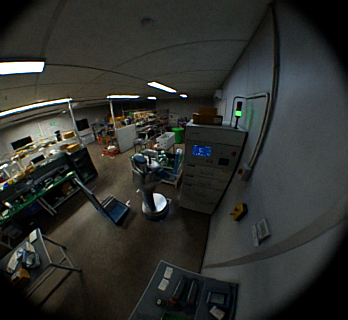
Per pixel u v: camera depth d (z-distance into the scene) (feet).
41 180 5.471
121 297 1.741
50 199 5.709
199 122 3.931
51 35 0.875
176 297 1.102
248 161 2.620
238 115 2.952
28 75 1.707
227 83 6.080
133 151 16.206
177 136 17.449
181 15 1.258
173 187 8.650
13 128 7.378
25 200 3.420
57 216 5.112
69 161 8.154
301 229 0.424
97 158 14.547
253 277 0.638
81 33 1.305
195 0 0.767
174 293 1.240
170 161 8.280
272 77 1.158
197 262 3.260
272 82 1.204
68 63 2.456
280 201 0.971
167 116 30.721
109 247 4.016
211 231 4.341
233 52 2.613
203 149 3.930
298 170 0.753
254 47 1.540
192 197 5.498
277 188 1.136
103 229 5.031
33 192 4.323
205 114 3.802
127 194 8.056
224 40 2.010
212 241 3.518
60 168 6.822
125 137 15.870
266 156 1.683
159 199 6.528
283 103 1.078
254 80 2.093
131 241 4.514
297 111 0.775
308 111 0.571
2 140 5.871
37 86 2.857
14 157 3.418
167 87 11.462
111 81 6.703
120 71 5.043
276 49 0.809
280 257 0.482
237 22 1.091
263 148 1.846
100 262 3.126
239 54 2.625
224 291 0.768
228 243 2.120
